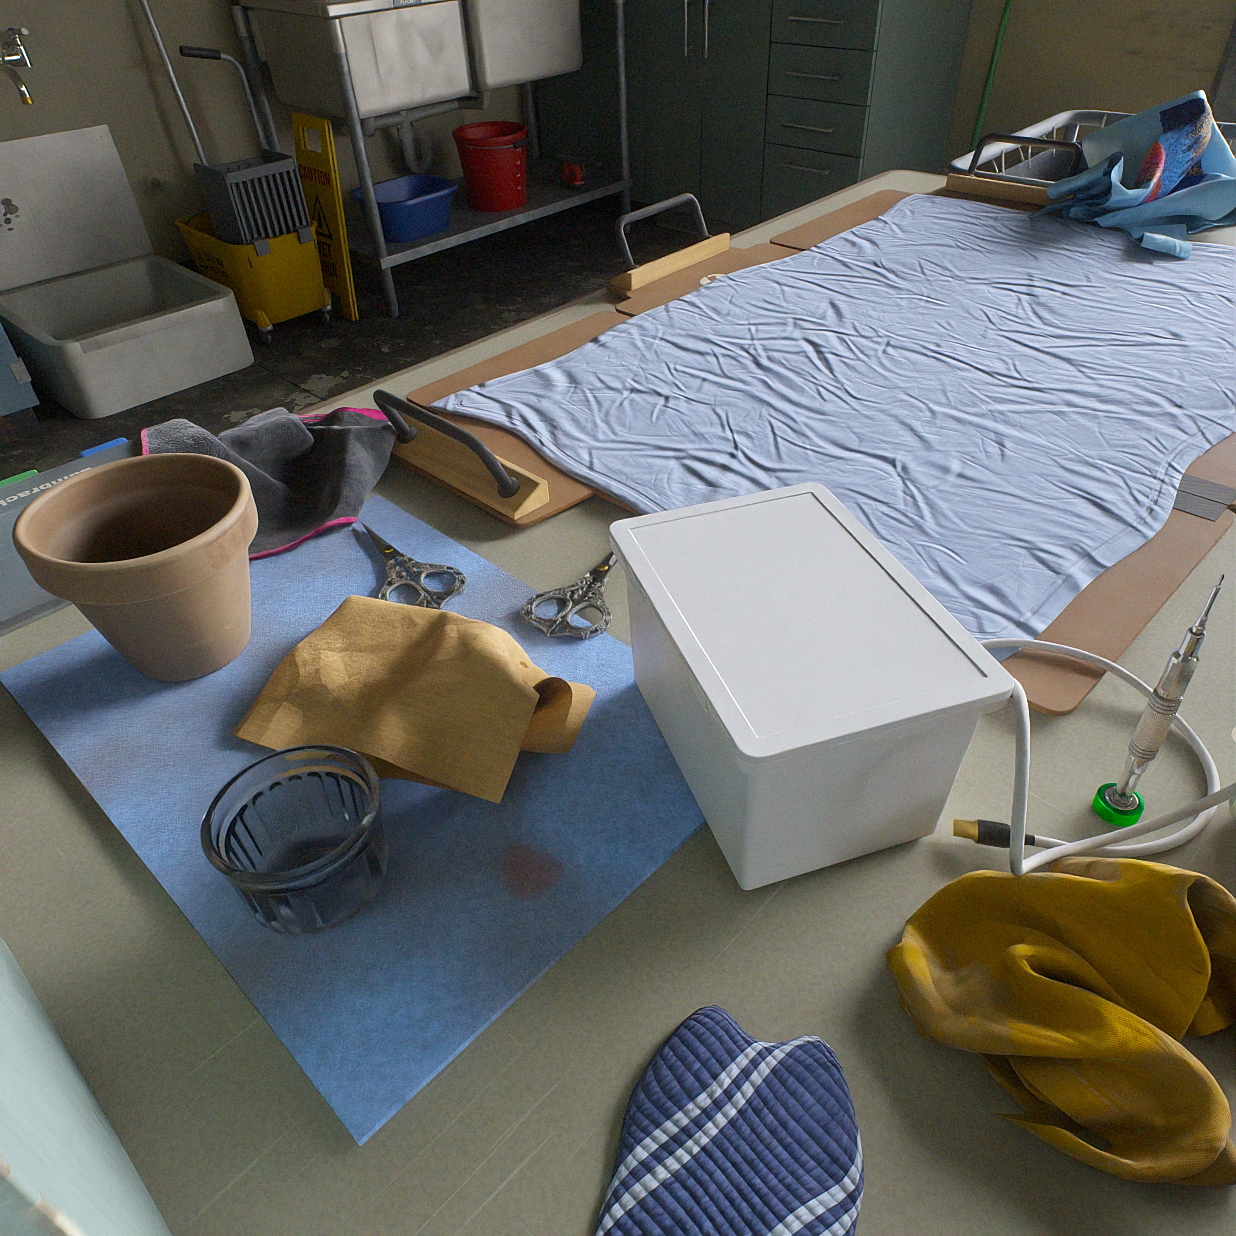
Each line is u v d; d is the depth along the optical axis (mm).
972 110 3360
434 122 3730
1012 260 987
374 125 3230
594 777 466
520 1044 367
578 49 3352
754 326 885
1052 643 514
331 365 2960
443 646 486
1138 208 1027
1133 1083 332
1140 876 361
